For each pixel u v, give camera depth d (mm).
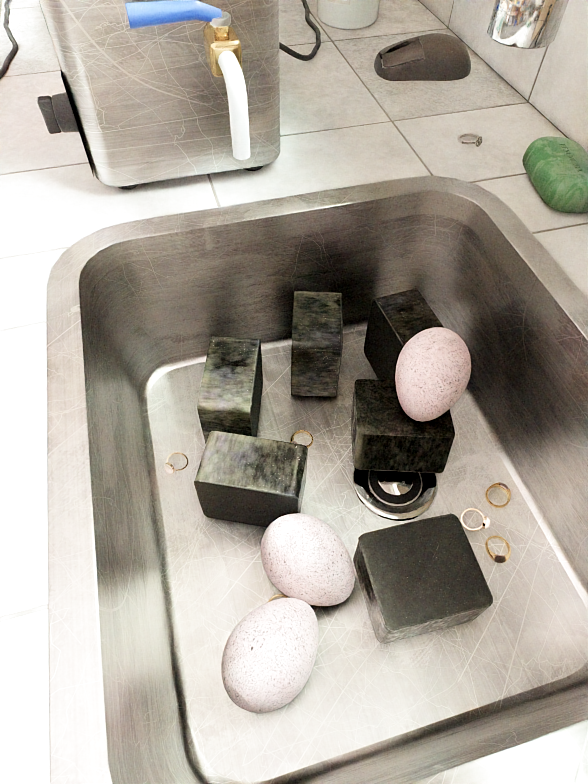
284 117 553
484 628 401
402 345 461
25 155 506
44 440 324
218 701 371
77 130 446
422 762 266
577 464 404
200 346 541
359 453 448
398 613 365
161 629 374
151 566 393
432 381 412
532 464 455
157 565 412
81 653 253
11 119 545
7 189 474
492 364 487
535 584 421
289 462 404
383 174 494
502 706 370
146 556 386
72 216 452
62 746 231
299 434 499
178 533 442
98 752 230
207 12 340
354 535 443
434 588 375
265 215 452
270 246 475
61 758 229
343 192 473
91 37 366
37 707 242
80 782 224
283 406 518
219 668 383
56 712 239
